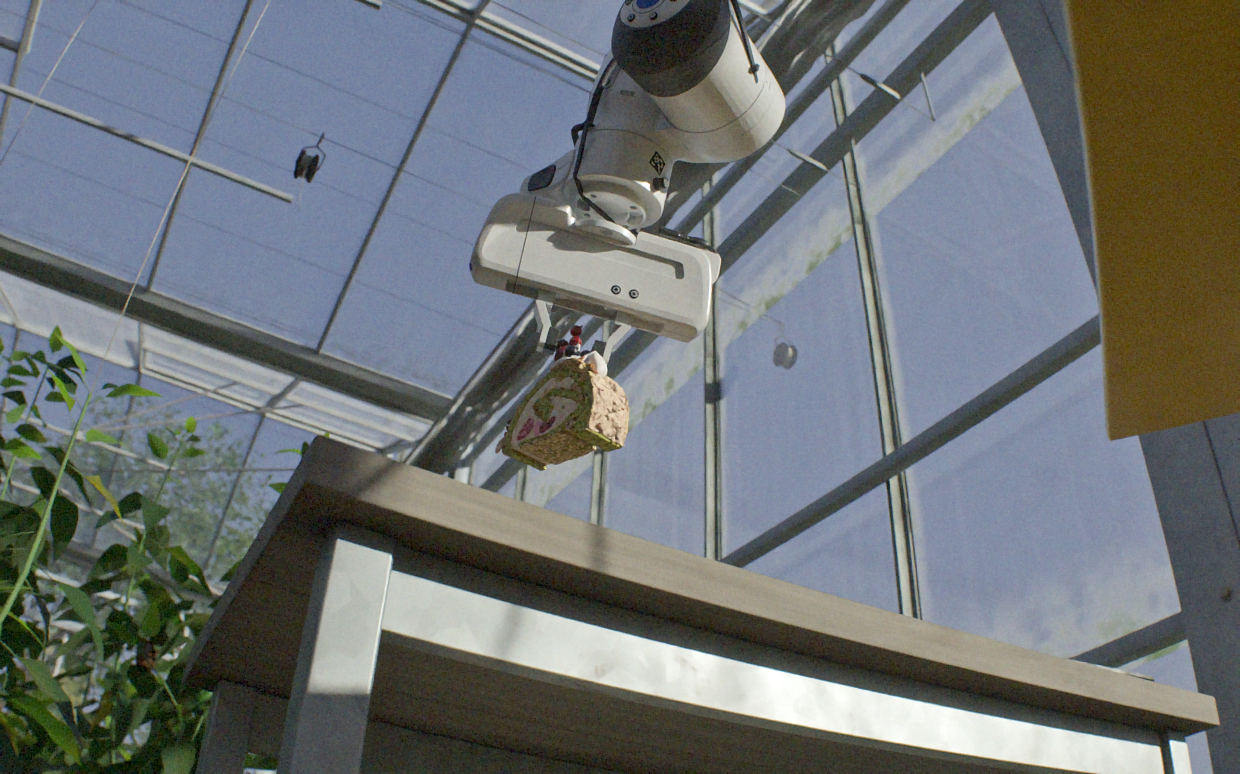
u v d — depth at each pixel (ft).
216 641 2.647
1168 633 3.971
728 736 3.066
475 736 3.229
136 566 6.367
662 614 2.245
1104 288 1.527
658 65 2.419
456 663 2.614
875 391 6.750
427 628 1.953
